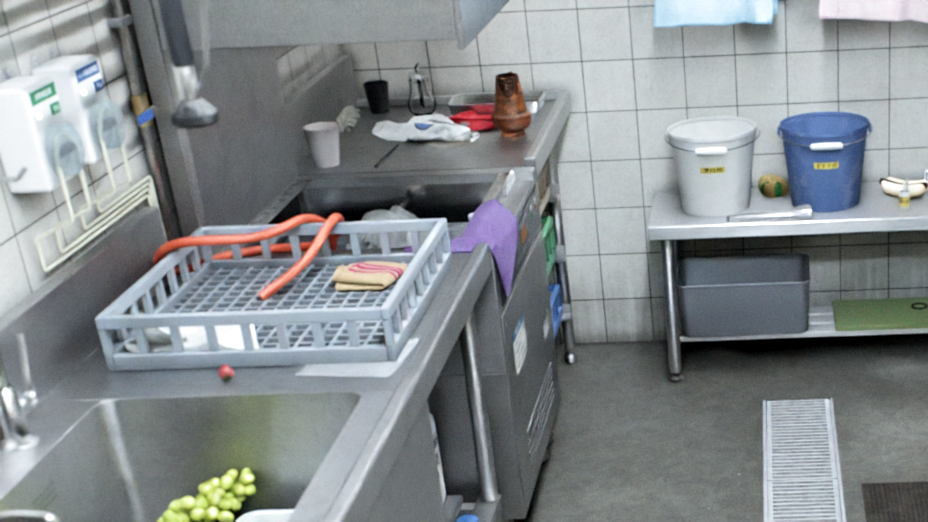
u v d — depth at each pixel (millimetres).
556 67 4191
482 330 3044
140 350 2445
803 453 3808
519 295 3248
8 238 2339
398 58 4189
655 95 4221
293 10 2762
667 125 4259
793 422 3985
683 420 4024
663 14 3910
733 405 4099
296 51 3783
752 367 4339
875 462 3739
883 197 4174
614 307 4519
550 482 3722
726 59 4170
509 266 3093
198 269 2829
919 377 4214
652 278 4473
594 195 4359
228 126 3104
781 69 4180
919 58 4158
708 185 4031
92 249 2600
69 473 2247
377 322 2578
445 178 3514
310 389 2355
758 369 4323
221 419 2368
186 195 2930
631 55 4171
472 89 4224
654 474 3736
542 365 3529
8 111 2287
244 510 2440
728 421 4004
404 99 4197
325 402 2351
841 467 3722
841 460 3758
